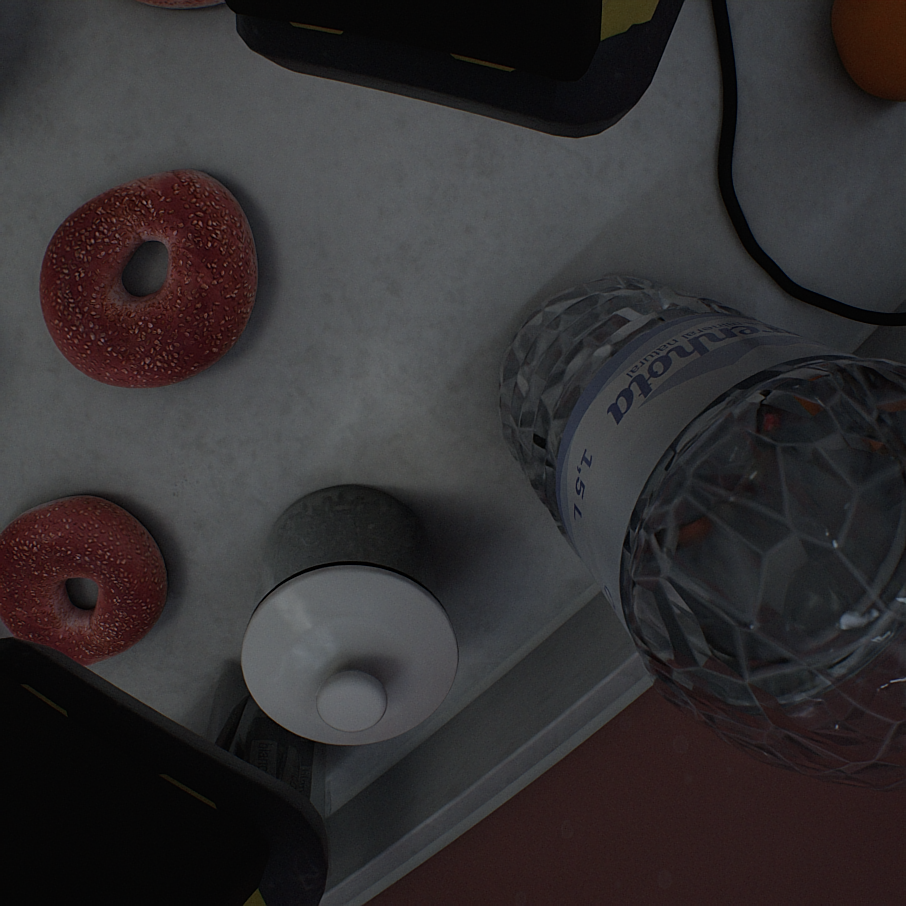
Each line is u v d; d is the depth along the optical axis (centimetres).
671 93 29.2
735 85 28.8
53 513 29.8
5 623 31.3
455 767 35.6
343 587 25.5
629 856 26.6
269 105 27.2
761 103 29.8
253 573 34.5
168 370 28.0
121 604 31.4
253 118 27.3
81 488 31.7
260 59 26.5
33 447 30.7
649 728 30.7
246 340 30.5
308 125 27.7
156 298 27.6
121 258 26.9
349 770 39.8
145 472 31.9
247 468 32.6
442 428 33.3
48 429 30.5
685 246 31.8
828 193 31.7
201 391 31.0
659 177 30.5
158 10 25.1
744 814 24.3
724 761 26.6
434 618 26.6
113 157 27.0
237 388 31.2
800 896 20.5
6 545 29.7
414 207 29.6
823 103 30.1
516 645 38.2
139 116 26.5
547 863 29.2
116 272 27.2
